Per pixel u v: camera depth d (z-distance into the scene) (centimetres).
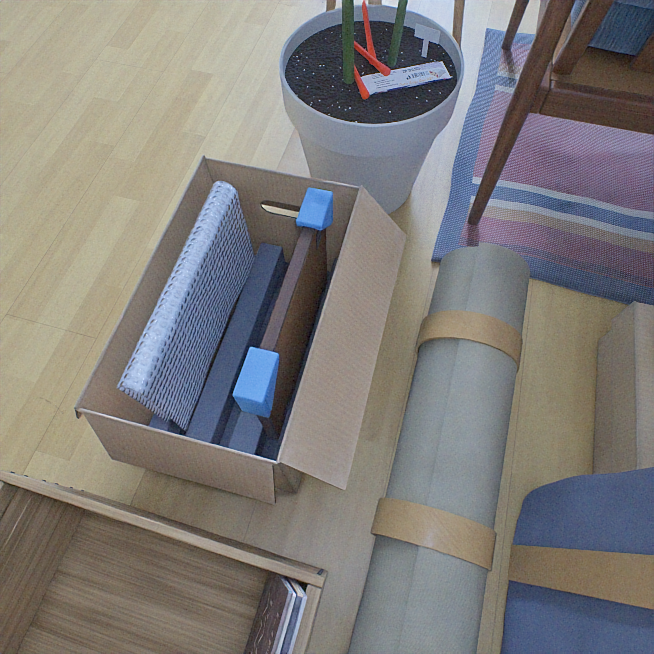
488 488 63.3
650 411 66.5
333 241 81.7
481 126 109.3
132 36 127.0
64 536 69.1
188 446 54.1
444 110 75.4
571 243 95.1
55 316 90.3
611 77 74.2
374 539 72.7
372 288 67.2
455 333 71.8
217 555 70.0
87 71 121.0
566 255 93.6
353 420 61.2
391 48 78.7
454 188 101.4
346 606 68.9
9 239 98.3
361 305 64.9
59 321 89.8
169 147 109.1
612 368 76.2
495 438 66.2
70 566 69.6
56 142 110.2
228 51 123.7
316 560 71.5
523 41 122.4
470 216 95.9
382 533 62.5
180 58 122.8
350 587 69.9
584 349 85.9
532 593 62.7
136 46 125.1
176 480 76.9
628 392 69.7
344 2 67.5
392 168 83.5
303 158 107.1
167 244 66.2
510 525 73.3
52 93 117.6
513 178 102.9
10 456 78.9
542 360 85.1
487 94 113.9
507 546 72.0
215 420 72.3
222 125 111.9
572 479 62.7
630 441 66.3
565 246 94.7
